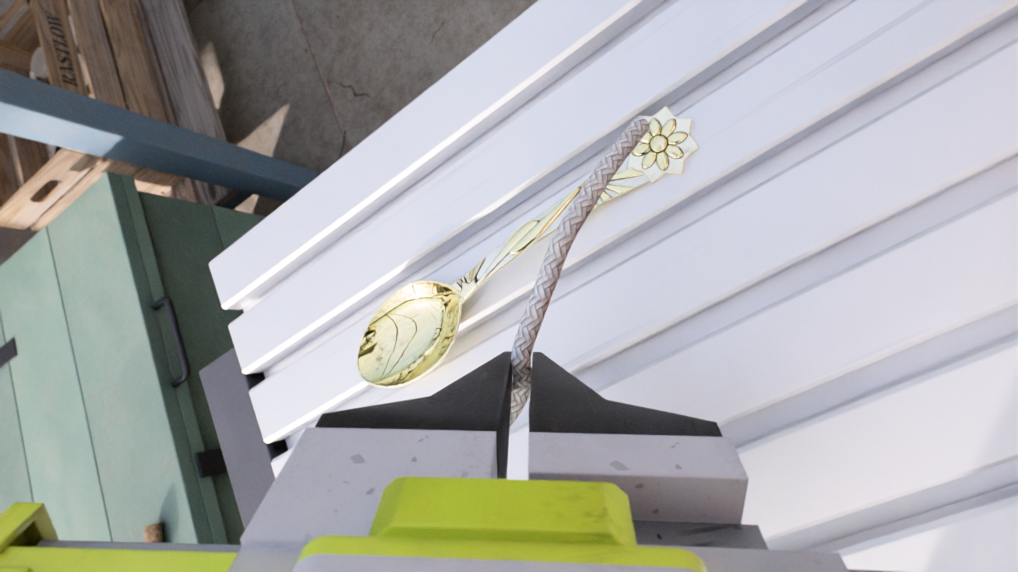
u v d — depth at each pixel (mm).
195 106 1345
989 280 161
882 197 174
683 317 197
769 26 192
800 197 183
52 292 958
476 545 77
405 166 252
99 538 859
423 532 78
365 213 268
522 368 164
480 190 234
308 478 103
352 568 74
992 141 163
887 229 183
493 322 241
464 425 120
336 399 260
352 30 1456
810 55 185
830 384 187
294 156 1516
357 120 1430
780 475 180
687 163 199
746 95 192
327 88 1485
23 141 1383
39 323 968
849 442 173
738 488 102
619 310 206
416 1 1374
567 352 213
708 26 199
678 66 203
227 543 801
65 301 940
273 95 1565
